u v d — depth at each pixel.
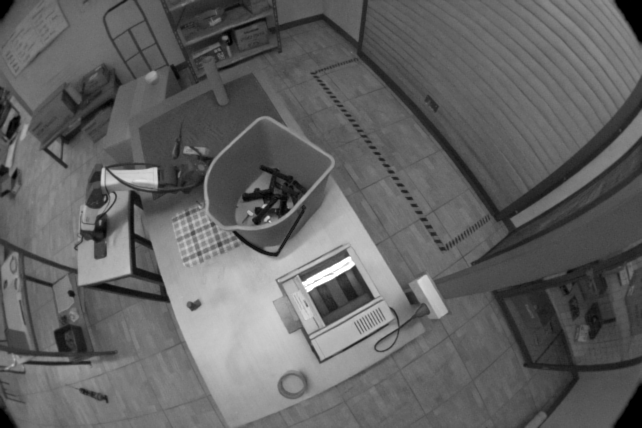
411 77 2.027
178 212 1.006
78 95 1.783
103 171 0.653
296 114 2.230
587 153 0.900
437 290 0.656
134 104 1.685
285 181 1.038
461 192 1.952
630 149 0.603
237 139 0.801
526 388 1.366
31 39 1.006
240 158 0.871
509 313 1.492
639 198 0.118
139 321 1.625
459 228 1.847
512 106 1.289
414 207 1.910
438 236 1.828
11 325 0.785
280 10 2.468
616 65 0.465
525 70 1.066
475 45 1.292
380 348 0.822
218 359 0.811
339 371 0.798
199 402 1.436
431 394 1.439
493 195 1.800
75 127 2.223
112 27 1.636
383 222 1.874
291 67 2.461
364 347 0.825
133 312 1.647
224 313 0.869
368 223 1.874
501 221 1.860
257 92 1.222
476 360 1.501
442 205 1.915
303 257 0.938
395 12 1.723
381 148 2.095
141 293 1.307
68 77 1.709
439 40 1.540
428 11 1.451
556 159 1.142
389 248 1.807
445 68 1.641
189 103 1.215
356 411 1.424
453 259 1.767
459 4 1.189
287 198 0.962
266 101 1.198
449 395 1.425
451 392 1.432
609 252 0.176
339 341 0.678
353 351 0.821
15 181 2.136
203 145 1.116
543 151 1.216
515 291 1.367
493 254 1.470
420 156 2.068
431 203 1.921
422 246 1.807
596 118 0.764
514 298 1.411
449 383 1.458
